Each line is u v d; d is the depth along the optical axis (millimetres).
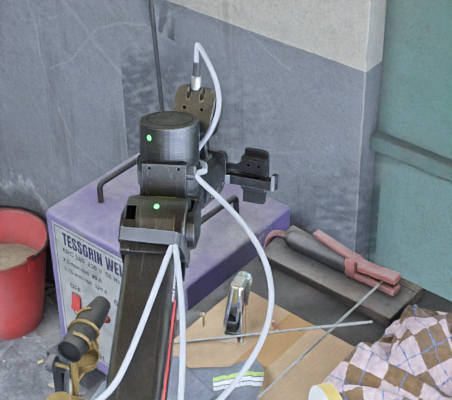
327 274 1751
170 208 1015
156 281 970
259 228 2028
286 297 1733
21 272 2645
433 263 2075
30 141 2745
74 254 2083
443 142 1931
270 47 2039
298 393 1549
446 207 1992
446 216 2002
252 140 2185
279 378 1521
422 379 1505
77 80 2496
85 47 2422
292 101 2062
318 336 1648
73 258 2092
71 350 1378
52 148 2691
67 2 2394
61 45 2479
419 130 1956
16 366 2695
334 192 2093
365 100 1946
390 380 1472
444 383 1517
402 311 1688
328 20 1915
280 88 2068
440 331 1545
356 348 1502
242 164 1167
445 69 1860
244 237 2003
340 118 1998
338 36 1916
